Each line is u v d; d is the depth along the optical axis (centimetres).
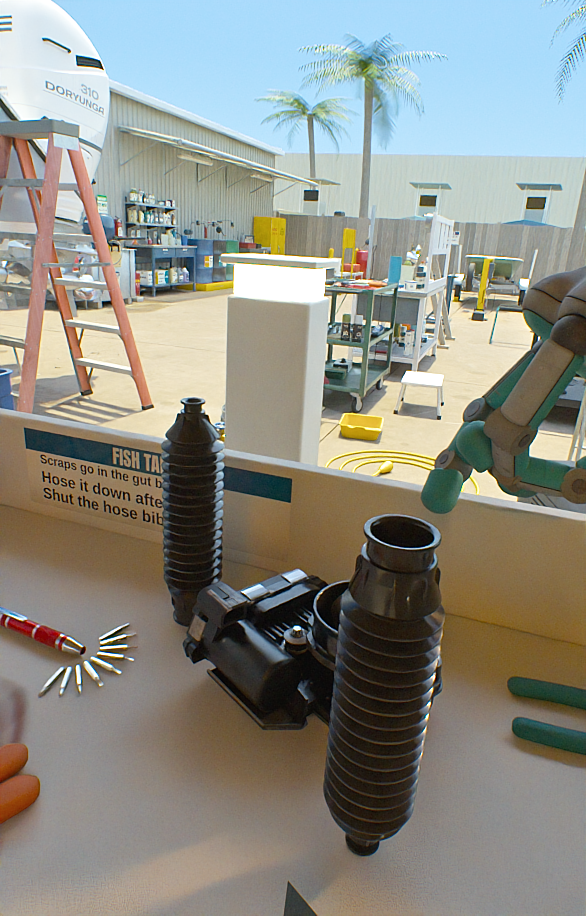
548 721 40.7
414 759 27.8
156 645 46.1
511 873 30.7
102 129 436.0
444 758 37.3
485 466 36.7
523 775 36.4
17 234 331.1
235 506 56.1
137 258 1131.2
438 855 31.4
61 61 389.3
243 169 1499.2
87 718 38.8
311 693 37.8
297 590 44.1
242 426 185.2
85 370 438.9
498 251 1558.5
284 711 37.1
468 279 1132.6
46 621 48.1
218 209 1415.8
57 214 429.0
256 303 171.9
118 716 39.1
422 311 531.9
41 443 62.2
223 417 298.8
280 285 169.5
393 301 488.3
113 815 32.5
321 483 52.4
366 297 548.8
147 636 47.0
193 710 40.0
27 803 32.1
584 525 45.7
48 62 381.7
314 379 182.1
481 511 48.2
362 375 419.6
